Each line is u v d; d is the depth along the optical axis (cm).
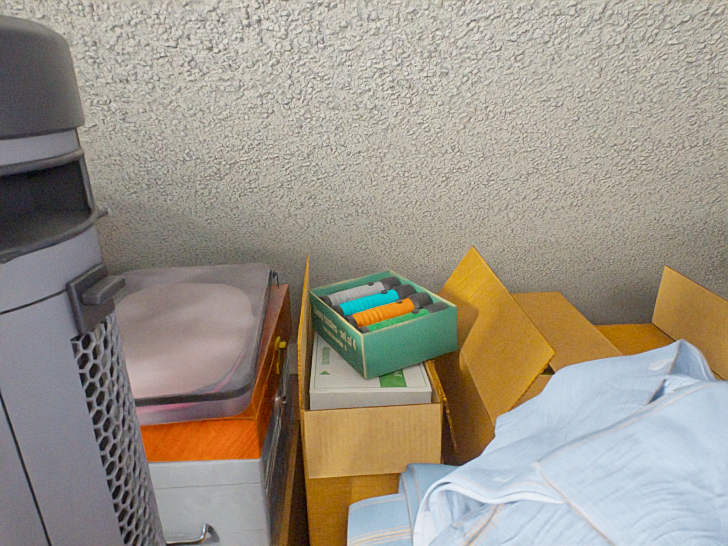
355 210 101.8
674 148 89.3
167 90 71.3
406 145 84.7
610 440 29.6
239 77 69.9
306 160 86.8
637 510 24.5
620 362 42.8
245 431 57.6
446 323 74.0
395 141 83.6
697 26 66.4
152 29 62.5
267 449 63.7
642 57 70.6
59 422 30.0
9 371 27.3
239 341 62.7
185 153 83.5
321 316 81.1
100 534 33.8
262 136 80.8
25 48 25.0
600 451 28.8
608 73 72.9
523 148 87.1
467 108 77.7
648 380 37.9
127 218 99.9
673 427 29.1
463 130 82.1
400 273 129.4
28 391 28.3
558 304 92.1
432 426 65.7
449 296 91.3
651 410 31.5
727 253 129.3
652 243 122.0
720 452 26.7
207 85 70.9
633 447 28.3
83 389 31.1
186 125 77.7
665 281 111.7
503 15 63.4
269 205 98.5
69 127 28.3
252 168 88.0
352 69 69.7
